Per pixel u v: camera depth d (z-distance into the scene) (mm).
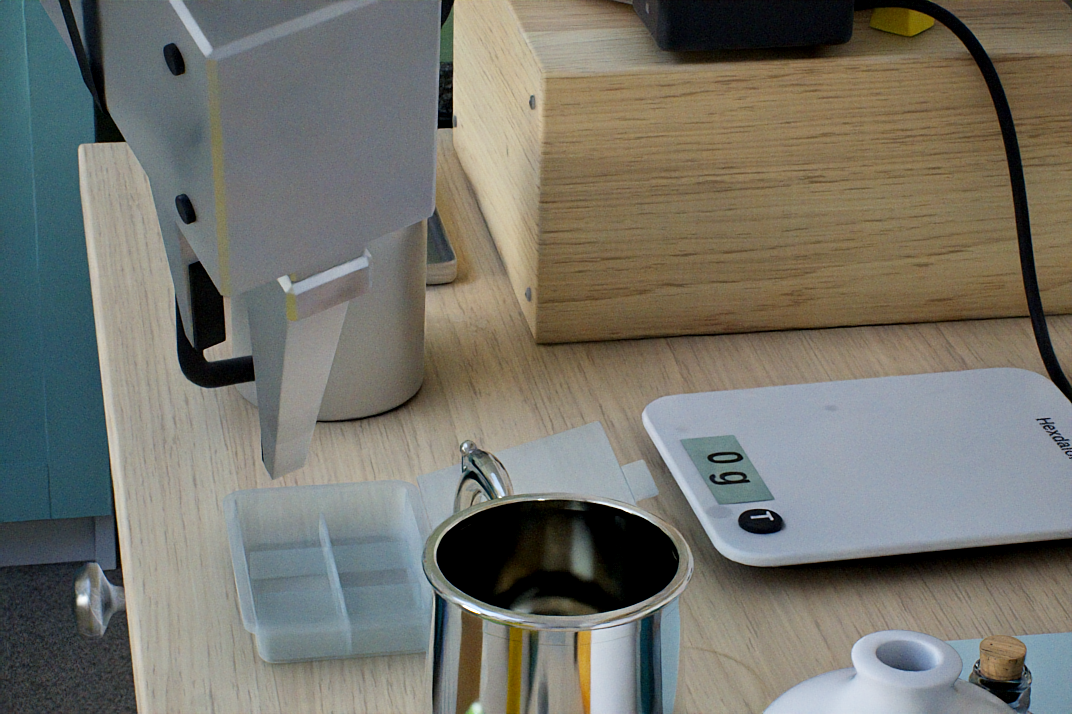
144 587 1205
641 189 1394
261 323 653
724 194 1403
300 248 602
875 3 1388
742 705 1135
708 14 1361
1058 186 1434
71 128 2607
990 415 1322
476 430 1337
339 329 649
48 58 2578
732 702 1136
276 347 650
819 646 1175
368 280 623
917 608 1204
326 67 564
